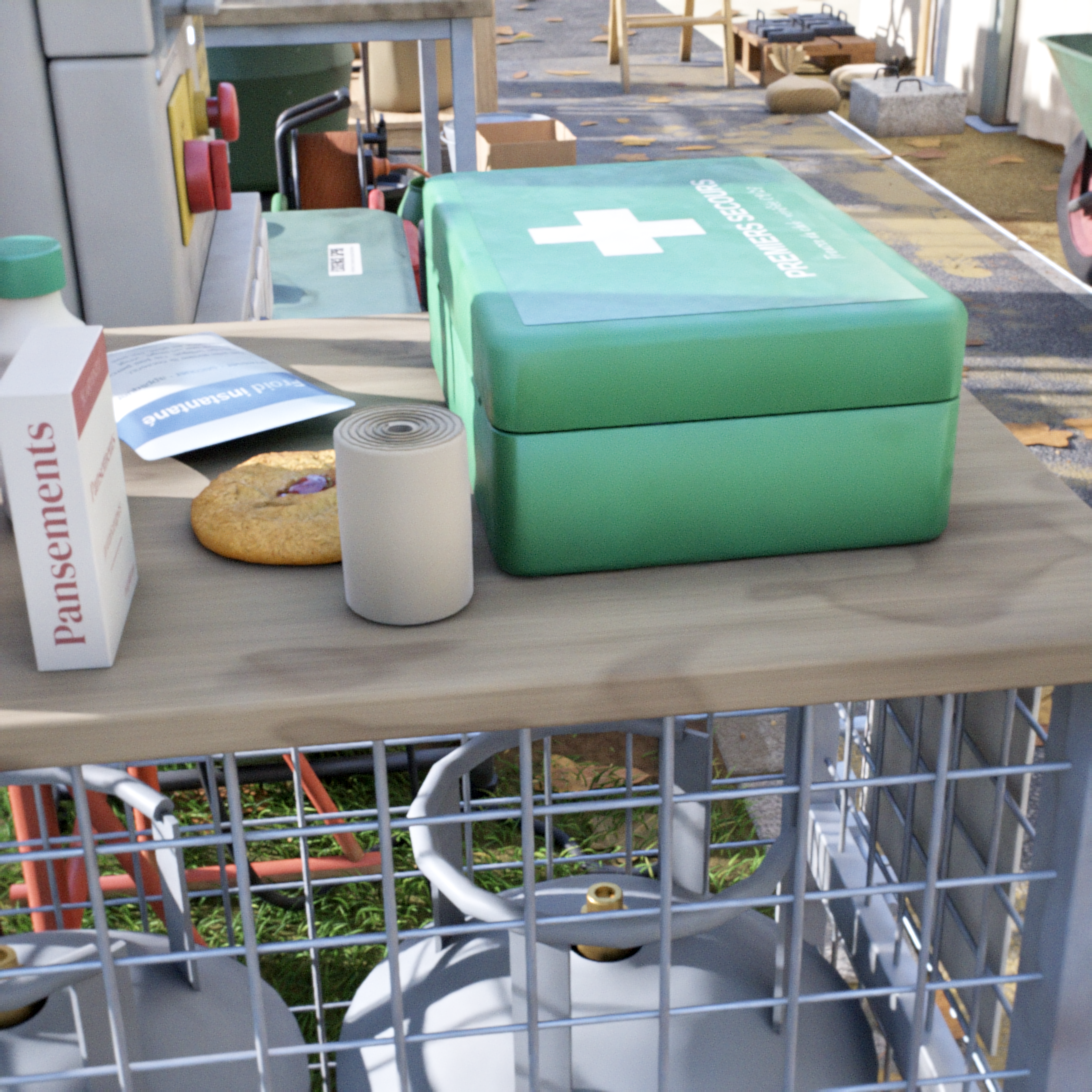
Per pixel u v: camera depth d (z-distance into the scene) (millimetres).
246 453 779
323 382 866
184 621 628
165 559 677
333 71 3346
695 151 5036
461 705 582
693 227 746
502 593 644
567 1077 832
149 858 1743
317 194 2870
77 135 999
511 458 630
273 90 3271
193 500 704
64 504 568
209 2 1141
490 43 4356
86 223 1022
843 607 629
